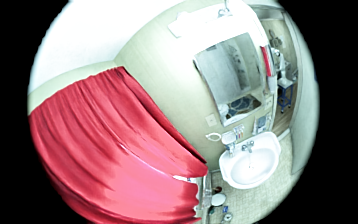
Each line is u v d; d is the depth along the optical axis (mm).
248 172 426
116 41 337
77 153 105
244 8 90
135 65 499
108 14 125
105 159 208
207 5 225
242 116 500
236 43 298
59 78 118
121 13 166
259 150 461
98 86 276
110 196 113
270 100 389
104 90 316
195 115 602
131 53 460
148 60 471
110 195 118
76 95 178
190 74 472
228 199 499
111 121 283
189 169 550
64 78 149
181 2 242
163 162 388
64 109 118
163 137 462
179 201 278
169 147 485
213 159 889
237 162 558
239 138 641
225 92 452
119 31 275
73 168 72
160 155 394
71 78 191
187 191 406
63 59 97
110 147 228
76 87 179
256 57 291
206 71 421
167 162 402
